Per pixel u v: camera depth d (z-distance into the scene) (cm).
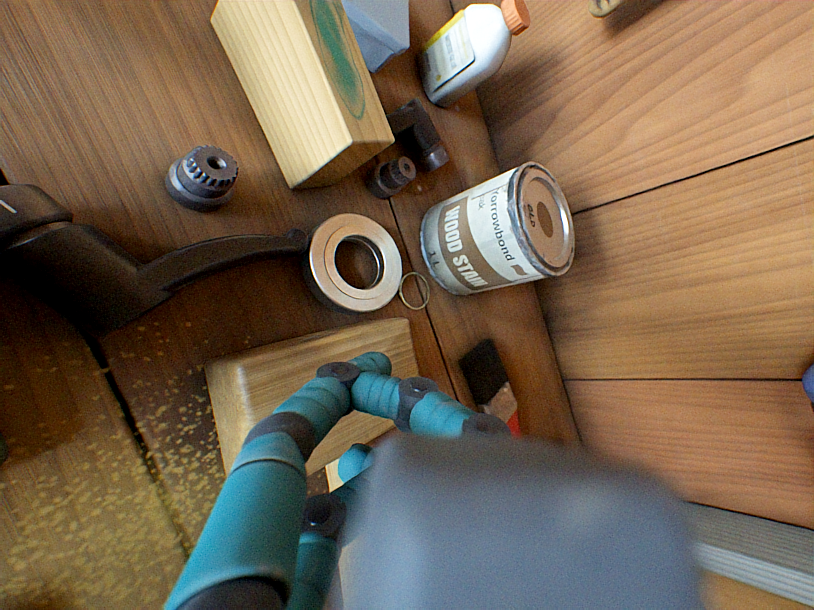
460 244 33.2
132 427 20.4
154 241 20.6
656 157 39.9
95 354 20.0
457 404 13.3
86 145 19.4
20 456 16.4
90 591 17.3
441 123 42.4
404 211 35.6
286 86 23.0
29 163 17.9
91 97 19.9
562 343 53.9
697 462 47.3
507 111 48.4
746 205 36.6
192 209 22.0
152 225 20.7
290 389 19.4
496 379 40.3
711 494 47.5
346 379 13.5
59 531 16.9
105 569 17.7
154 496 19.1
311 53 20.7
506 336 45.6
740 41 33.7
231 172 20.3
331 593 24.9
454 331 38.4
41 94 18.6
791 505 42.5
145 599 18.5
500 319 45.2
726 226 38.1
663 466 50.2
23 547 16.1
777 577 39.4
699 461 47.1
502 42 35.3
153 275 17.9
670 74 37.2
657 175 40.4
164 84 22.3
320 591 10.3
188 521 20.0
